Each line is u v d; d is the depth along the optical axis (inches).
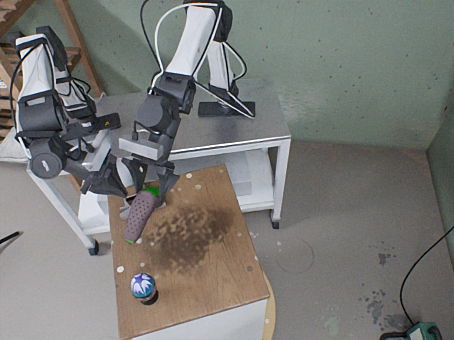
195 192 41.14
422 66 60.20
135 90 74.43
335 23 56.64
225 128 48.18
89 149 27.70
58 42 34.60
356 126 72.97
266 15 57.33
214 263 35.86
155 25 61.78
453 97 64.05
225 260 36.00
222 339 43.07
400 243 63.29
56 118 28.50
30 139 28.95
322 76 64.77
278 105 50.41
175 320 32.73
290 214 67.81
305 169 74.04
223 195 40.71
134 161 32.12
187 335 37.88
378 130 72.92
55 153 27.09
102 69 71.33
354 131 74.13
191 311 33.15
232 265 35.65
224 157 60.59
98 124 48.69
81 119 46.62
